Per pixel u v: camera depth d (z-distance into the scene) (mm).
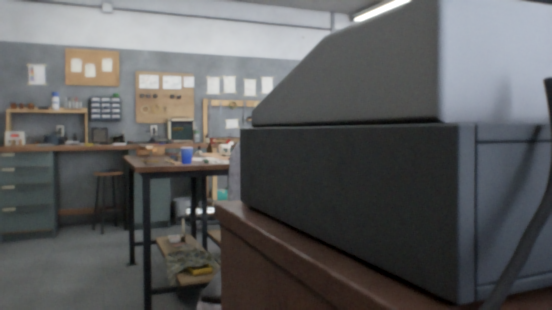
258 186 471
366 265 292
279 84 435
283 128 407
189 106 5291
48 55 4703
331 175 325
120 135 4868
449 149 217
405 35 258
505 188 224
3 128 4549
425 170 233
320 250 329
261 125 486
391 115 271
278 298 372
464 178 213
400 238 252
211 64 5410
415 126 240
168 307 2547
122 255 3619
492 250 221
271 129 435
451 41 235
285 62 5804
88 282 2975
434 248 227
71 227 4685
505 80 251
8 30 4553
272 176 434
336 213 319
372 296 240
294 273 332
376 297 237
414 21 251
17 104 4596
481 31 243
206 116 5369
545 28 264
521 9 255
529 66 259
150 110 5111
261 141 461
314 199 351
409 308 222
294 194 386
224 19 5444
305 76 381
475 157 217
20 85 4604
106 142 4625
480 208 218
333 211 323
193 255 2797
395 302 229
